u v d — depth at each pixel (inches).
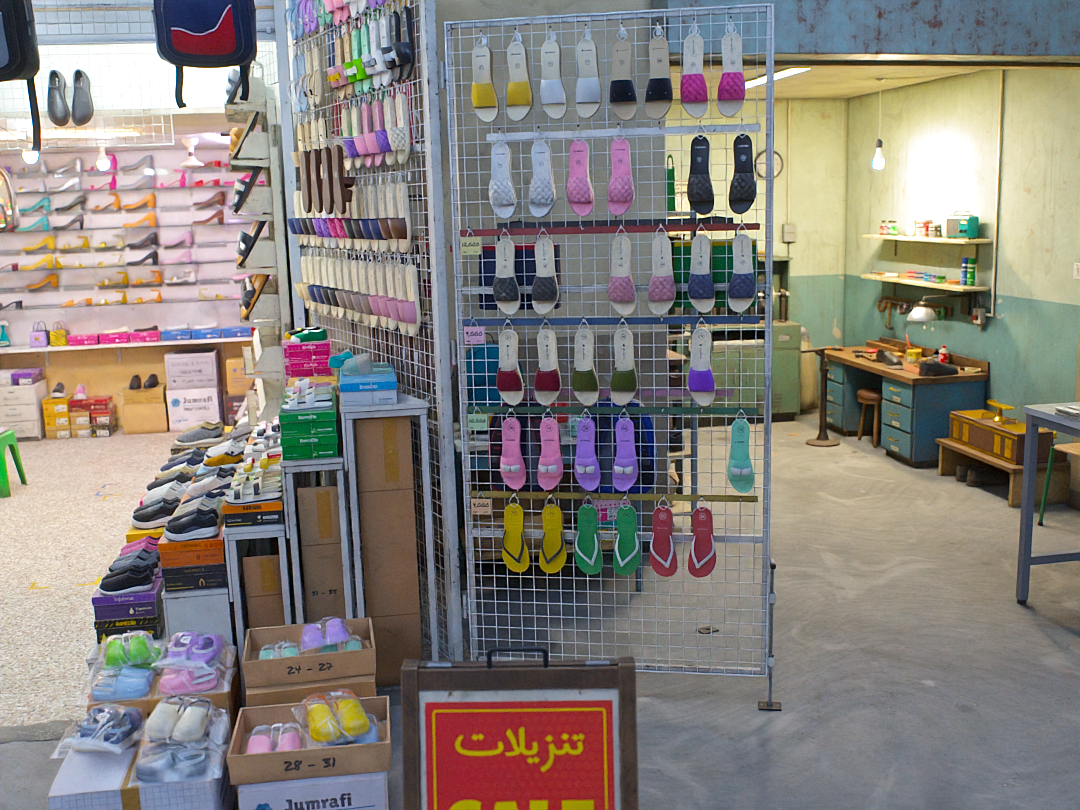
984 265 277.91
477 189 202.21
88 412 349.73
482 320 147.58
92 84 221.15
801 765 135.64
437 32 195.95
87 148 330.84
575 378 143.85
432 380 157.82
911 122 309.17
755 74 274.47
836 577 202.54
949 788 128.97
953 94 286.77
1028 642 170.19
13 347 350.68
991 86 269.56
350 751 119.44
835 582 199.93
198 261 359.93
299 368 180.03
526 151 202.60
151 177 347.26
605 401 149.43
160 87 223.64
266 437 184.72
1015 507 243.47
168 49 122.60
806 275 355.23
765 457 144.86
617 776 89.03
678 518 243.31
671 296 140.12
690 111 136.73
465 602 156.32
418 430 159.91
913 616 182.52
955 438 267.81
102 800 114.02
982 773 132.02
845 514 242.40
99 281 355.29
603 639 177.17
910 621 180.42
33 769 139.30
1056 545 216.40
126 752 122.01
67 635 184.43
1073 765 132.92
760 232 349.82
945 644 170.66
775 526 235.20
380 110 156.42
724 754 139.04
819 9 197.06
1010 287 267.38
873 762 135.70
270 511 149.70
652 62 136.33
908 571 204.44
